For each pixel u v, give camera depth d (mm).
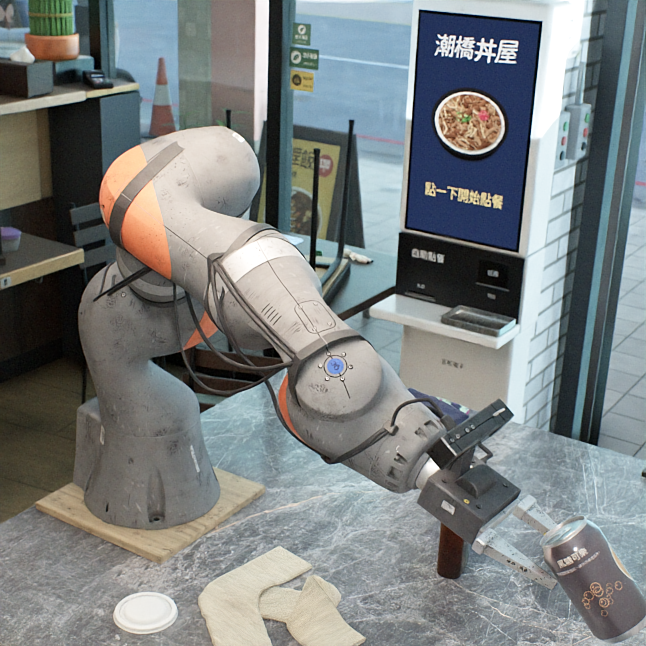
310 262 2844
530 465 2147
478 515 1144
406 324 2895
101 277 1783
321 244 3517
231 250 1316
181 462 1867
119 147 4086
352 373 1184
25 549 1817
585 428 3733
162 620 1646
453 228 2878
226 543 1855
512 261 2812
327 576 1775
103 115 3978
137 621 1636
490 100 2716
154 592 1706
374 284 3173
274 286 1277
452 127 2796
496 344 2760
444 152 2828
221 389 3011
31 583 1729
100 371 1800
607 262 3516
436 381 3075
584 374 3467
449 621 1675
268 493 2014
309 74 3706
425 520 1945
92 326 1769
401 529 1914
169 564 1791
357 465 1221
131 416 1820
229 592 1700
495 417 1184
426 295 3001
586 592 1100
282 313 1242
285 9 3662
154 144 1417
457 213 2858
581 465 2154
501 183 2765
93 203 4118
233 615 1657
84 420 1945
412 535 1898
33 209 4147
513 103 2683
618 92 3116
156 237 1357
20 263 3334
